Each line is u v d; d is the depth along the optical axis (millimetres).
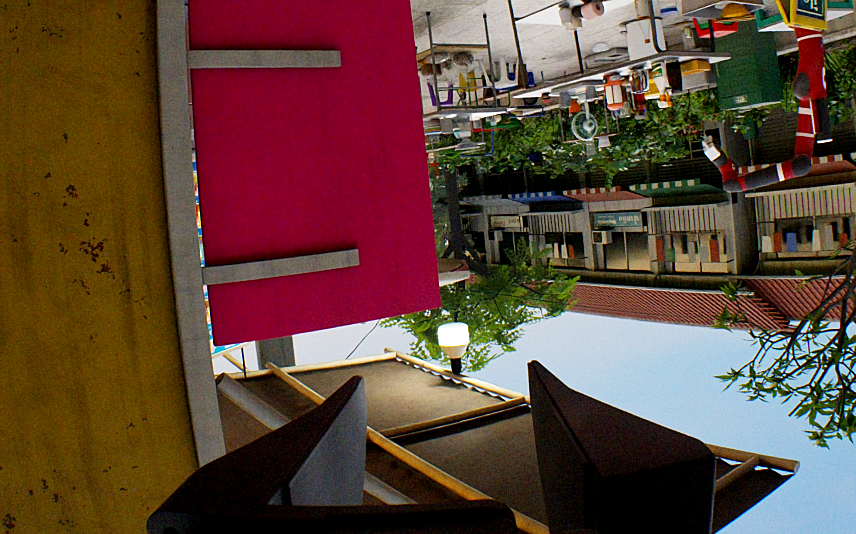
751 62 5495
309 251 749
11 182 609
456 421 1689
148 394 633
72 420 589
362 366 2455
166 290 665
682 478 88
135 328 642
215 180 714
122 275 647
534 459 1377
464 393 2010
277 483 102
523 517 1024
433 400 1956
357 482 145
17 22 637
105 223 649
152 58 702
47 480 560
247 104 746
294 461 112
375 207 797
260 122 749
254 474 106
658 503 87
